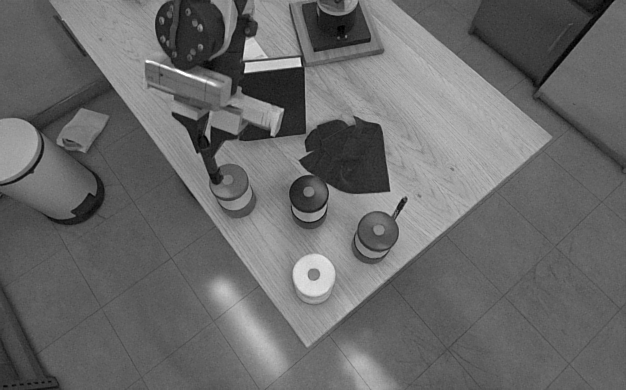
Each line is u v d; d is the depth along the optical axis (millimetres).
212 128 521
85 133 1878
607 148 1843
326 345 1559
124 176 1844
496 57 2080
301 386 1506
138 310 1618
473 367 1524
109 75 950
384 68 949
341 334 1574
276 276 766
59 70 1788
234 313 1609
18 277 1674
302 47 955
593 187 1798
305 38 965
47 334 1587
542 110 1954
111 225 1755
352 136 852
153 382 1517
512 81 2021
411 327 1581
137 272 1676
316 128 878
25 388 1340
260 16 1015
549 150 1871
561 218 1744
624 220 1737
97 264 1691
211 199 827
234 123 507
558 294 1622
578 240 1706
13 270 1685
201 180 844
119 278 1667
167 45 407
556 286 1634
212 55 417
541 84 2012
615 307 1601
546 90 1869
